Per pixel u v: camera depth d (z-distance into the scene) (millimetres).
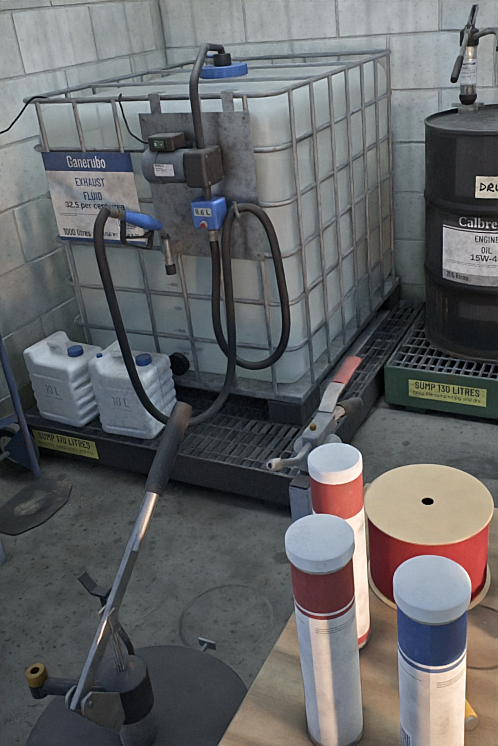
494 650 781
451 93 3127
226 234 2300
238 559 2272
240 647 1967
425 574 562
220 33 3436
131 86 2777
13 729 1800
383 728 711
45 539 2436
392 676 763
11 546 2419
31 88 2837
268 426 2702
